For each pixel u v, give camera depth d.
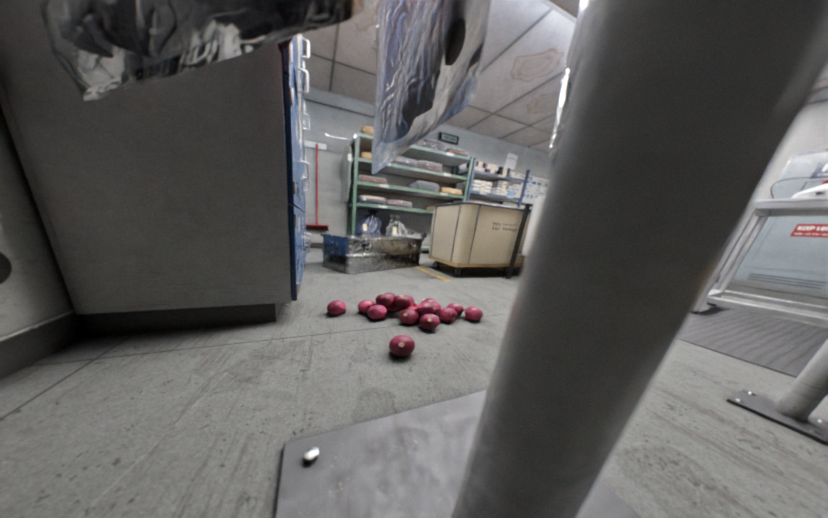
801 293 1.744
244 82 0.569
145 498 0.288
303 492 0.299
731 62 0.084
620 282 0.113
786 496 0.344
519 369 0.156
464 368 0.608
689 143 0.093
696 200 0.097
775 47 0.081
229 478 0.317
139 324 0.660
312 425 0.407
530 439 0.154
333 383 0.517
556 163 0.141
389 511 0.285
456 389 0.525
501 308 1.114
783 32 0.079
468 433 0.403
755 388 0.610
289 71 0.597
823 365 0.464
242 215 0.657
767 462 0.398
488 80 2.154
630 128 0.103
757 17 0.080
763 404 0.535
